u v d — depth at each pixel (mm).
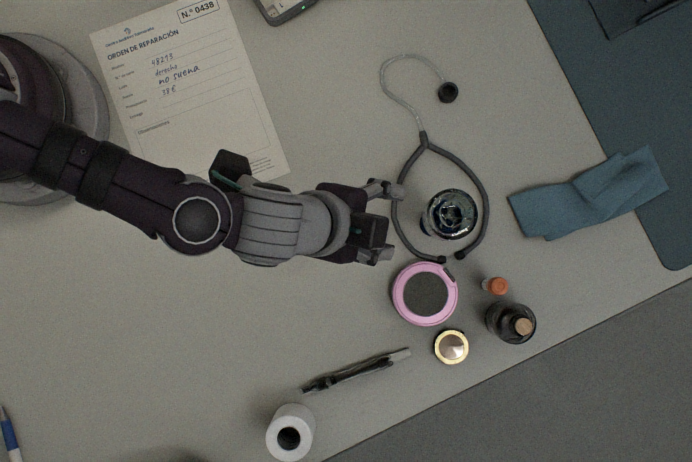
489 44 860
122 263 863
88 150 461
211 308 859
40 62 761
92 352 861
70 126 466
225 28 866
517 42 859
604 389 1599
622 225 852
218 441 856
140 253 863
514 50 859
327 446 853
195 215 467
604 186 834
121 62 868
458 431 1603
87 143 464
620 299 850
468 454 1602
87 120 821
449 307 836
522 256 853
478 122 858
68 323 863
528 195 843
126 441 858
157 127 865
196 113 864
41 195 820
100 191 461
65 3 872
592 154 854
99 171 459
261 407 856
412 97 860
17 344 863
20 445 860
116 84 867
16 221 867
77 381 861
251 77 864
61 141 456
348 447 852
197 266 861
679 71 852
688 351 1597
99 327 862
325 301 857
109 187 462
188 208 466
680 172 850
